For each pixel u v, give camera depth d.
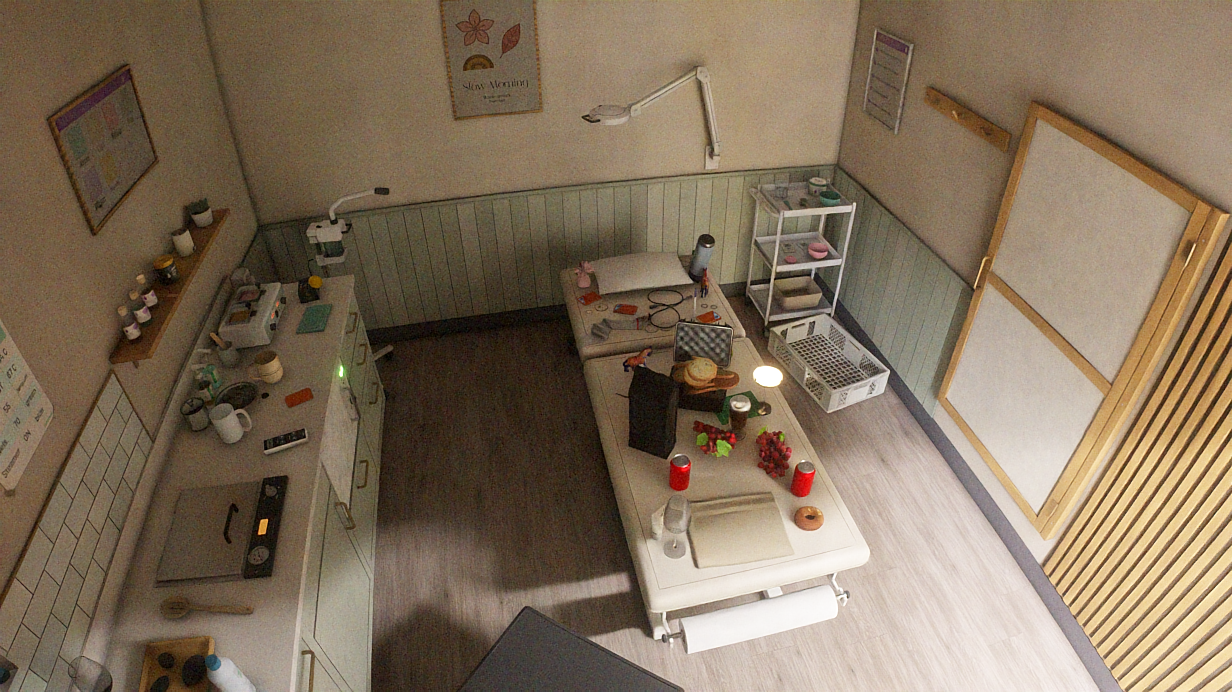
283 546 1.806
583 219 3.767
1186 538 1.789
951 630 2.469
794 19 3.315
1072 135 2.071
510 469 3.189
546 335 4.025
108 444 1.717
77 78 1.666
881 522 2.919
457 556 2.791
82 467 1.564
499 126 3.345
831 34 3.404
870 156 3.522
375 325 3.874
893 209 3.389
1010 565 2.694
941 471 3.148
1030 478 2.540
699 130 3.598
